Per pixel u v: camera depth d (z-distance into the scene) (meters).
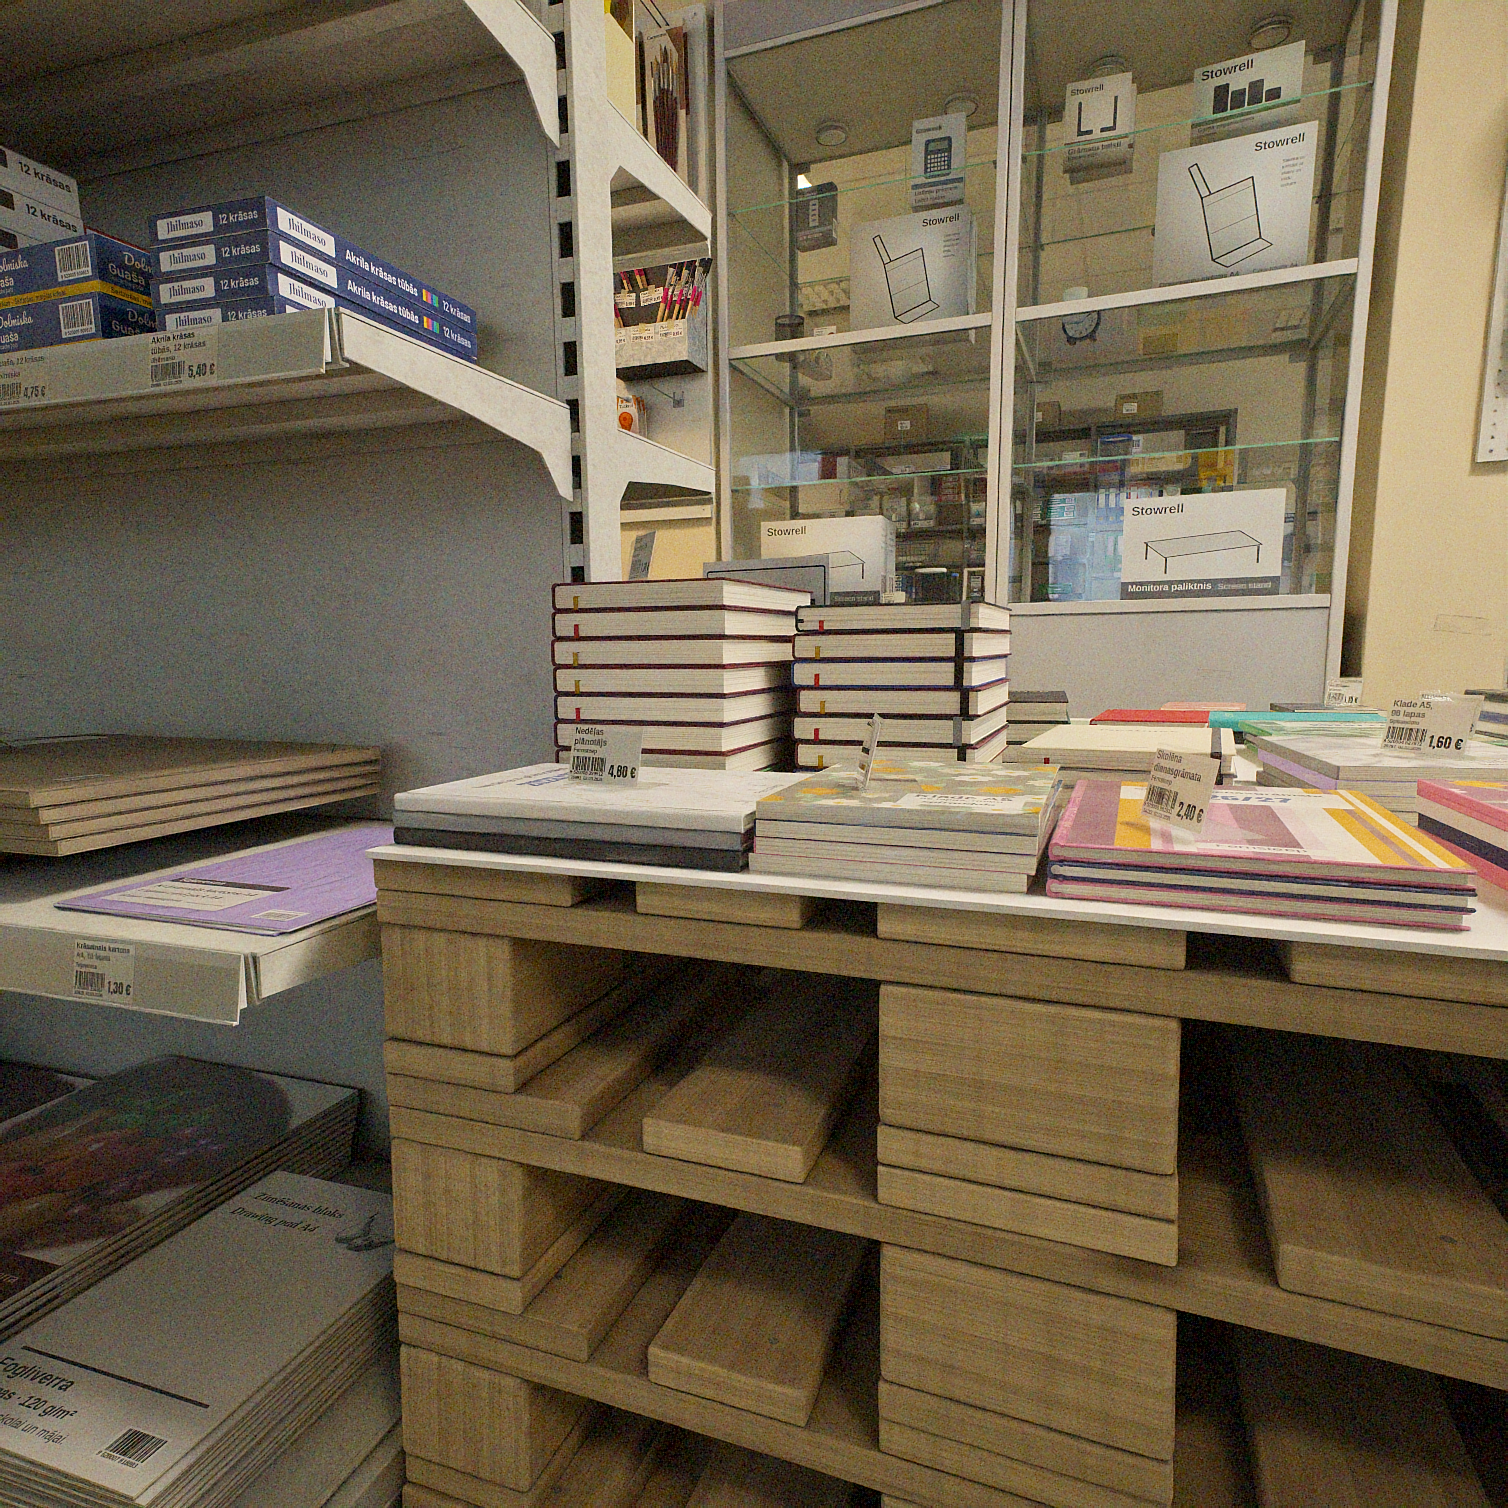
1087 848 0.473
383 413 0.833
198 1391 0.673
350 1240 0.832
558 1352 0.610
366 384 0.743
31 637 1.187
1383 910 0.433
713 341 2.581
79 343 0.712
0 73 0.917
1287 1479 0.500
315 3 0.806
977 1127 0.490
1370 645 2.109
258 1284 0.780
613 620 0.754
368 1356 0.770
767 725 0.818
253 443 1.026
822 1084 0.608
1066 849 0.479
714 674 0.729
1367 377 2.217
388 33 0.846
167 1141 0.973
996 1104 0.485
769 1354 0.581
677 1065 0.688
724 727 0.729
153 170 1.035
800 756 0.811
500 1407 0.630
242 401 0.868
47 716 1.194
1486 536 2.018
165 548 1.094
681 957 0.821
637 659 0.750
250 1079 1.106
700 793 0.607
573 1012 0.661
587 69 0.874
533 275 0.891
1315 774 0.700
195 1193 0.893
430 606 0.975
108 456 1.102
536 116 0.872
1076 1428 0.492
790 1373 0.566
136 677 1.133
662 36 2.455
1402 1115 0.570
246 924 0.630
